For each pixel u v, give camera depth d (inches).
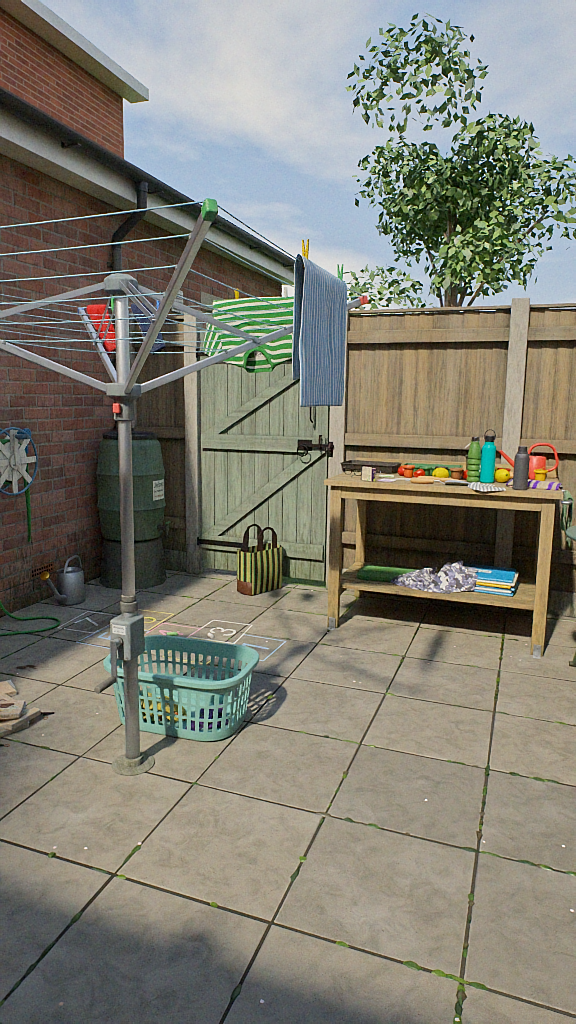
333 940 62.24
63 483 167.77
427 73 438.08
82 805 82.05
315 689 115.50
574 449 149.31
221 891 68.10
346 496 140.99
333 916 65.03
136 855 73.22
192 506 185.39
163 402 186.24
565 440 149.80
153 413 187.89
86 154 152.37
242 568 168.86
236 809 81.63
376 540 168.65
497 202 495.50
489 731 101.73
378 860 73.01
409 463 159.91
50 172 153.01
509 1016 54.75
